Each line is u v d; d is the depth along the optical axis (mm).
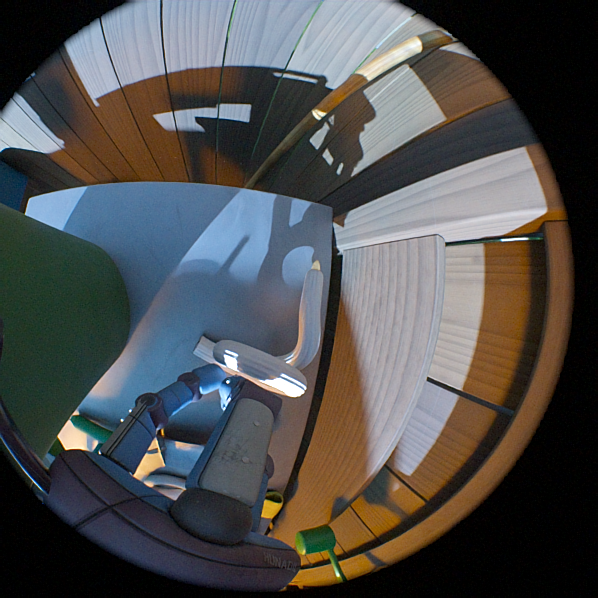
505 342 55
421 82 84
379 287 173
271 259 219
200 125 451
